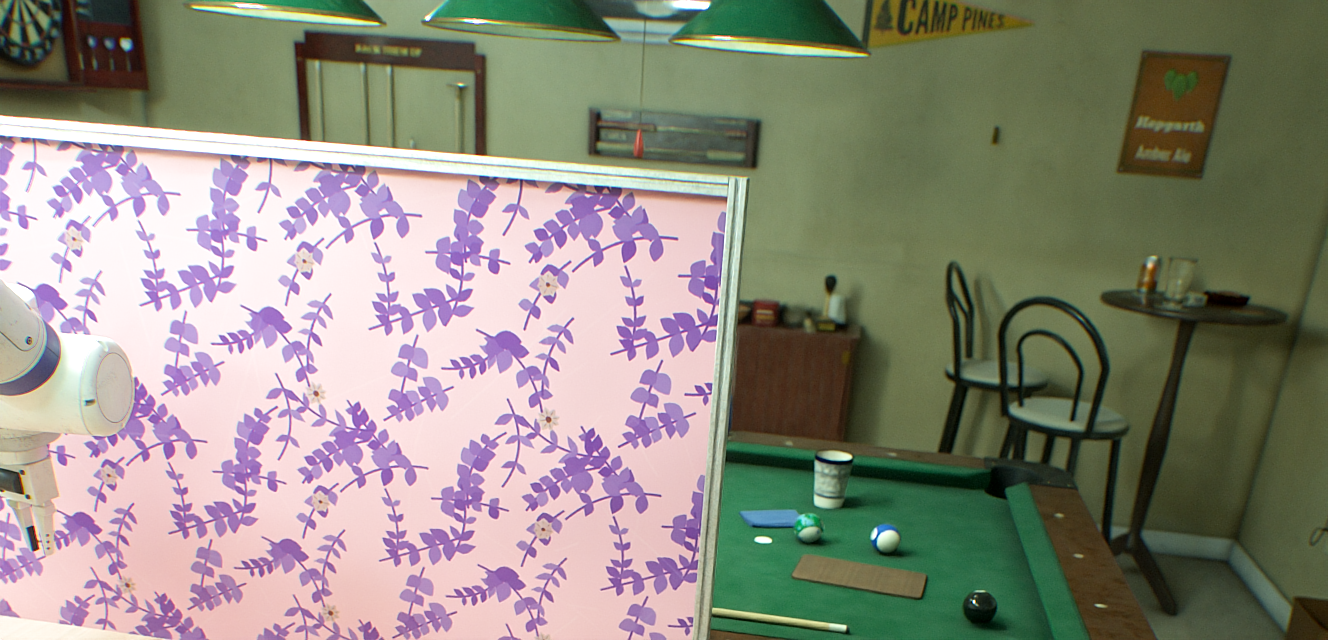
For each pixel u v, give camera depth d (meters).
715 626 1.722
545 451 1.425
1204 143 4.077
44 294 1.455
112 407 1.162
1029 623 1.928
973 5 4.025
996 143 4.187
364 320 1.397
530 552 1.485
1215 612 4.126
